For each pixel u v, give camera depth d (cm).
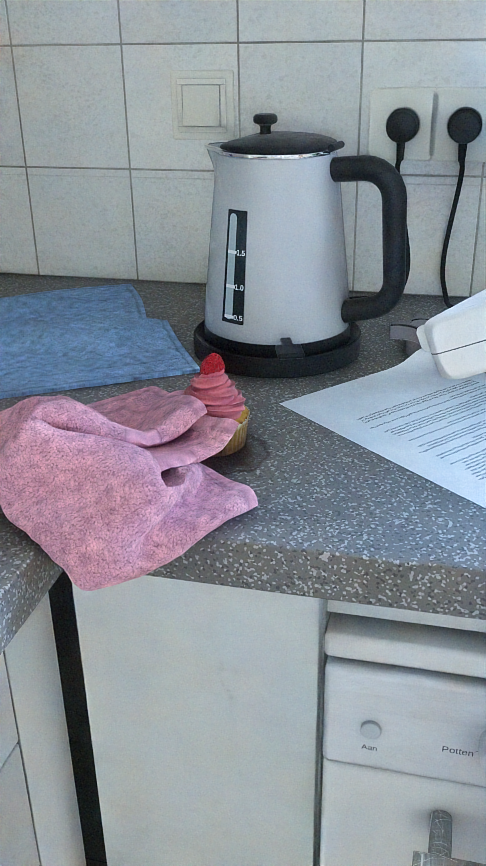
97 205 116.7
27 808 70.7
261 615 67.0
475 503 63.8
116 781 79.4
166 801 78.9
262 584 60.8
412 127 99.1
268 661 68.8
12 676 65.9
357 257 111.3
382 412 78.6
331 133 105.5
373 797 70.1
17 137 115.3
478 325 44.5
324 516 62.5
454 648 62.8
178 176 112.3
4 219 120.9
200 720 73.5
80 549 57.4
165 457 62.6
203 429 67.2
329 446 72.7
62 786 77.5
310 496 65.1
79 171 115.3
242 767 74.7
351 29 100.0
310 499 64.7
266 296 84.2
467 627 63.5
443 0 96.6
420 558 57.4
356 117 104.0
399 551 58.2
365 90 102.5
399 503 64.0
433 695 63.7
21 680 67.5
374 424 76.3
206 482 65.7
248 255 83.4
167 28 104.8
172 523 59.9
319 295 85.2
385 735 66.5
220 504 61.5
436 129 101.2
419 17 97.8
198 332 93.4
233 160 81.7
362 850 73.1
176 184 112.9
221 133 108.1
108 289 114.9
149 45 106.2
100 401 81.0
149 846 82.2
